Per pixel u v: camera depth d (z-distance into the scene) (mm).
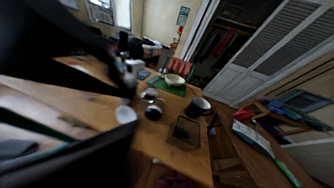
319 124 1126
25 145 539
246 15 1456
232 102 1911
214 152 909
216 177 723
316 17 897
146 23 3477
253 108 1807
